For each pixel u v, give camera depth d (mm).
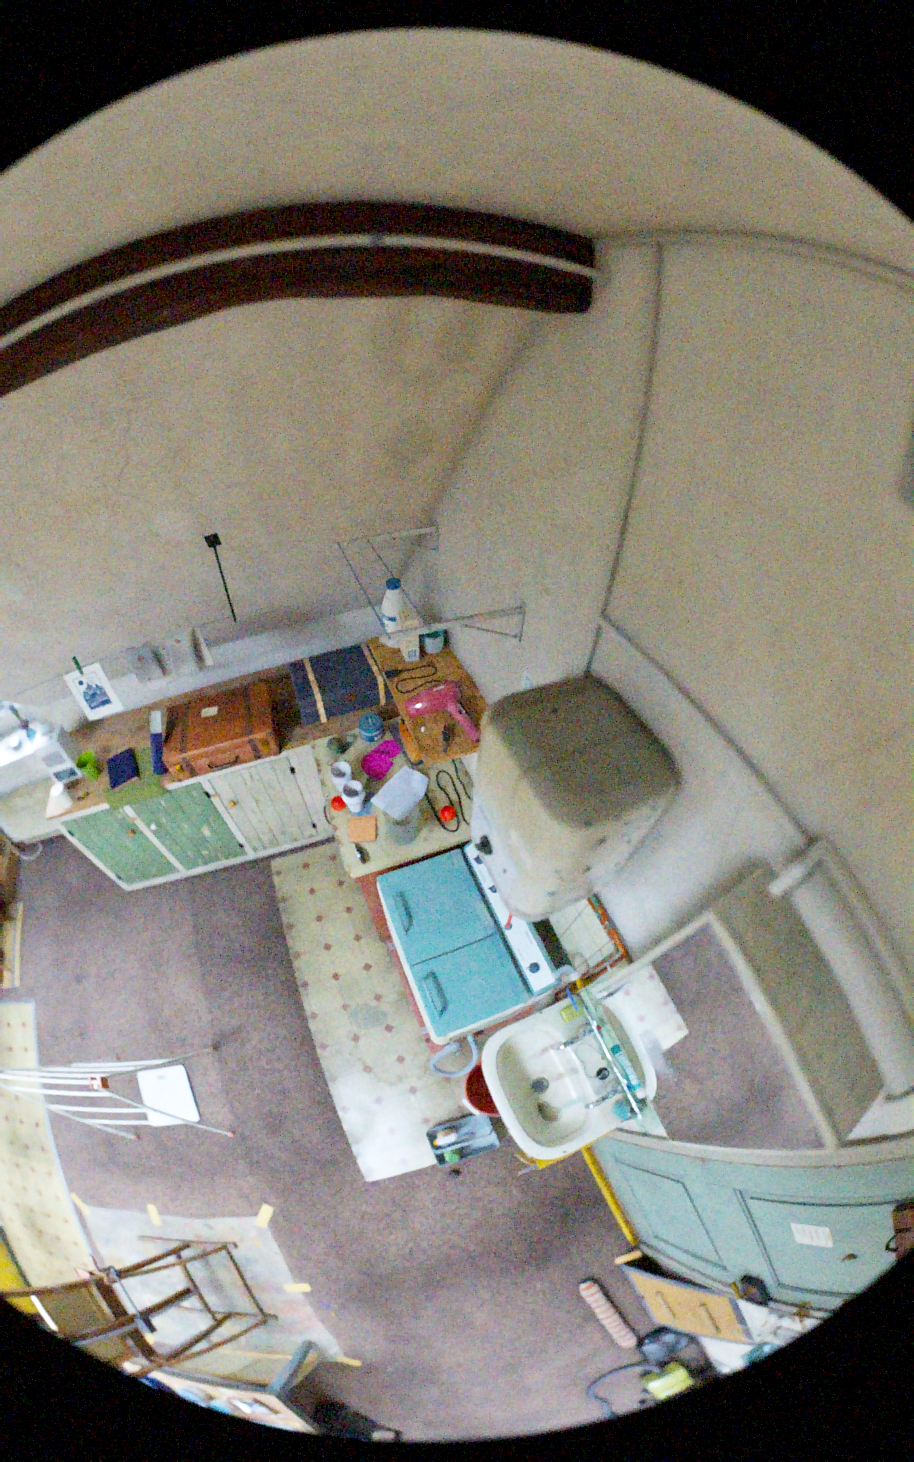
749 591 428
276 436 744
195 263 240
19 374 242
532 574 906
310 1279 797
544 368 602
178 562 1105
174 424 586
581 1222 1023
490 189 216
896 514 205
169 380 477
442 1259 935
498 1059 1122
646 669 643
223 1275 710
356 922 2146
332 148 115
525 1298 716
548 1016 1129
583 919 1070
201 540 1043
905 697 255
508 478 861
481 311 516
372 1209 1134
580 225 287
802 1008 333
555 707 698
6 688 1313
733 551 430
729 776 537
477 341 596
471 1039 1448
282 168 136
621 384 473
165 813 1868
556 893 704
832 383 199
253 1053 1644
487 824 797
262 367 538
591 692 723
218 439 683
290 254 290
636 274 324
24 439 403
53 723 1851
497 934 1270
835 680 341
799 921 413
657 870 745
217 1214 997
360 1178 1249
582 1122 931
